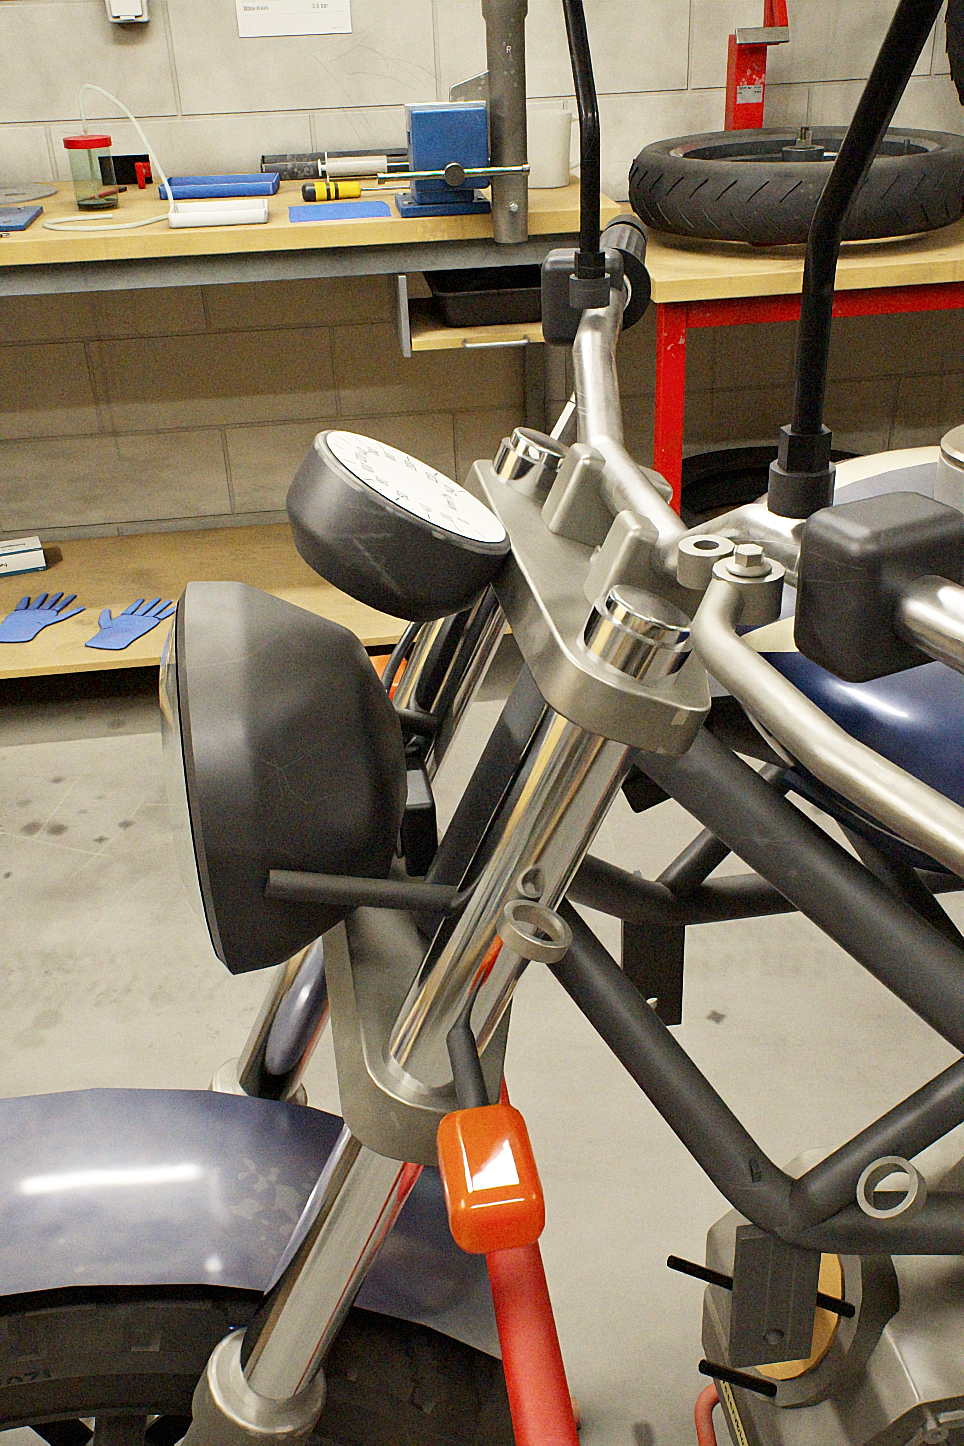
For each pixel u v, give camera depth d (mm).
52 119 2620
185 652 557
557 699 504
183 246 2103
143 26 2567
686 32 2694
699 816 610
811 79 2765
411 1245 805
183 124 2653
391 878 721
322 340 2879
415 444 3011
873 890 595
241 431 2947
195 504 3010
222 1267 713
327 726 568
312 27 2602
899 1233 634
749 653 374
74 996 1921
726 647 379
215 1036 1837
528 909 538
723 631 385
